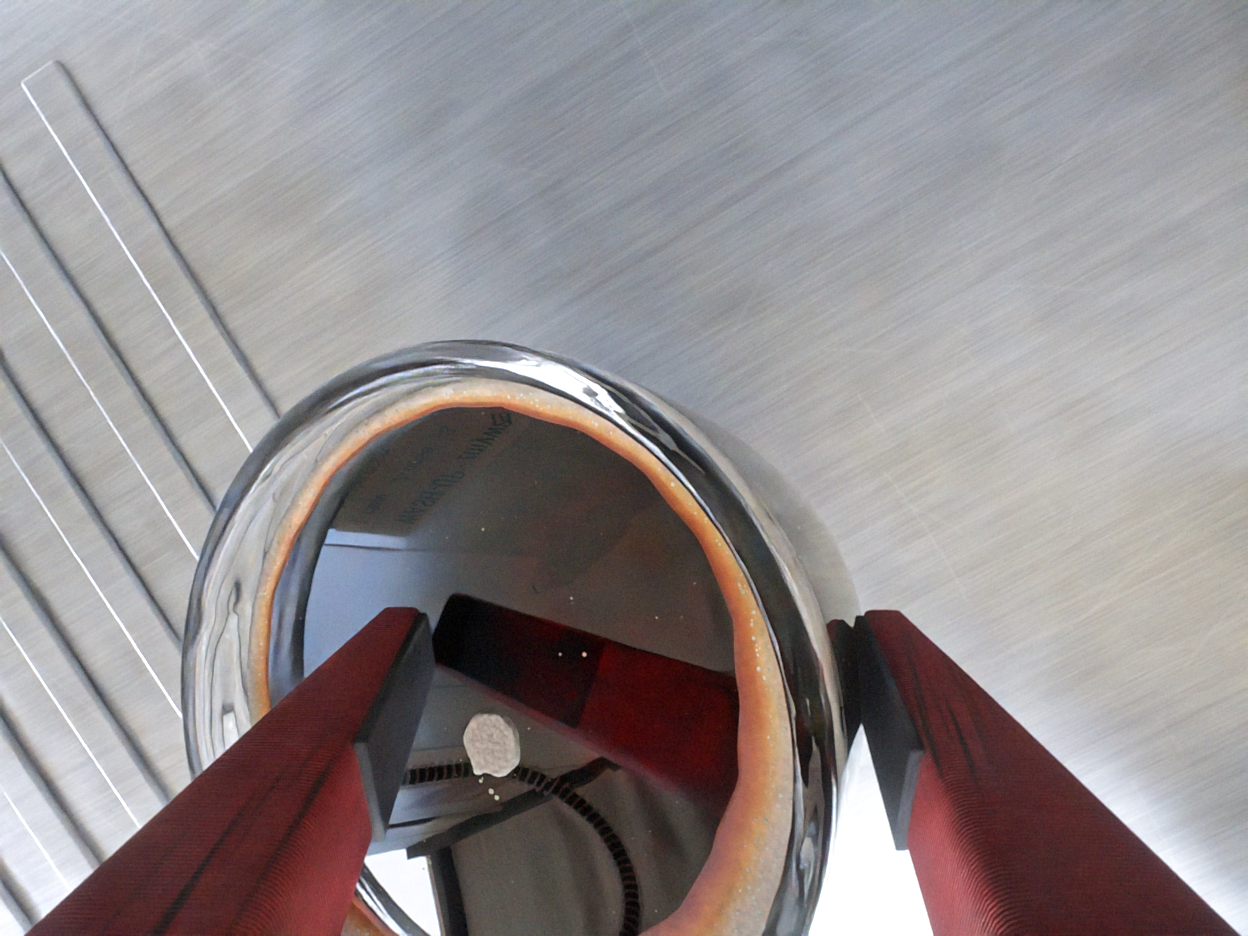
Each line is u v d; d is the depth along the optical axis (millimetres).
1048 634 232
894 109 217
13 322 238
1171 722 233
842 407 227
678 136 221
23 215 231
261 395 234
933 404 226
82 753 254
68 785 255
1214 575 227
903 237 221
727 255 224
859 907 245
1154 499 226
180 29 225
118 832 256
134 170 230
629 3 218
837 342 225
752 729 88
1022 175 217
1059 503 227
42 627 246
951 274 221
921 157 218
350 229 229
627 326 228
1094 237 218
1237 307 218
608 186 224
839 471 230
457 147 225
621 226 225
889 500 230
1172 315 220
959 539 230
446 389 103
